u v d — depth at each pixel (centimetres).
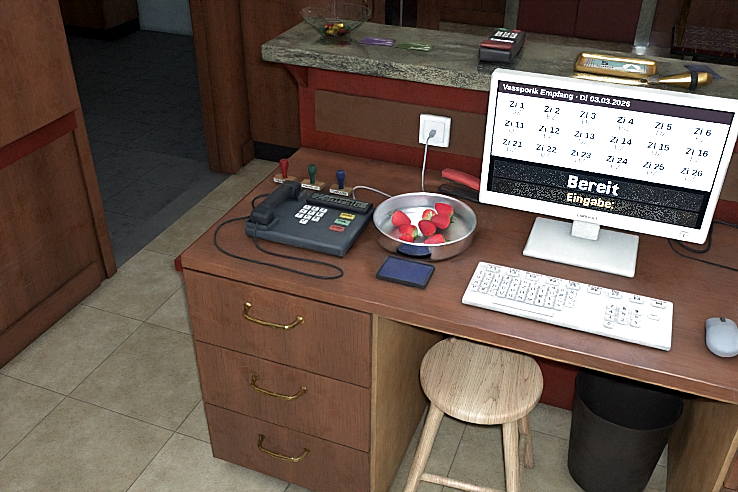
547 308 141.9
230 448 189.7
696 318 142.1
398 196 173.1
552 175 155.1
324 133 203.5
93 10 522.7
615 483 188.9
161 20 553.6
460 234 167.8
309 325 155.7
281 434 178.7
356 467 174.4
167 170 357.7
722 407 148.2
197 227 311.9
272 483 197.7
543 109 148.5
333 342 155.6
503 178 159.8
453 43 180.6
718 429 147.5
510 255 160.7
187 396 225.6
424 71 165.8
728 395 126.3
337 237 160.9
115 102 433.8
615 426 177.0
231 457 191.7
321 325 154.4
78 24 534.2
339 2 315.4
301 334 158.0
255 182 347.7
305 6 317.3
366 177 192.2
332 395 164.4
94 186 260.1
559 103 146.7
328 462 177.5
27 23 204.9
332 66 173.8
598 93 142.9
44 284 247.9
